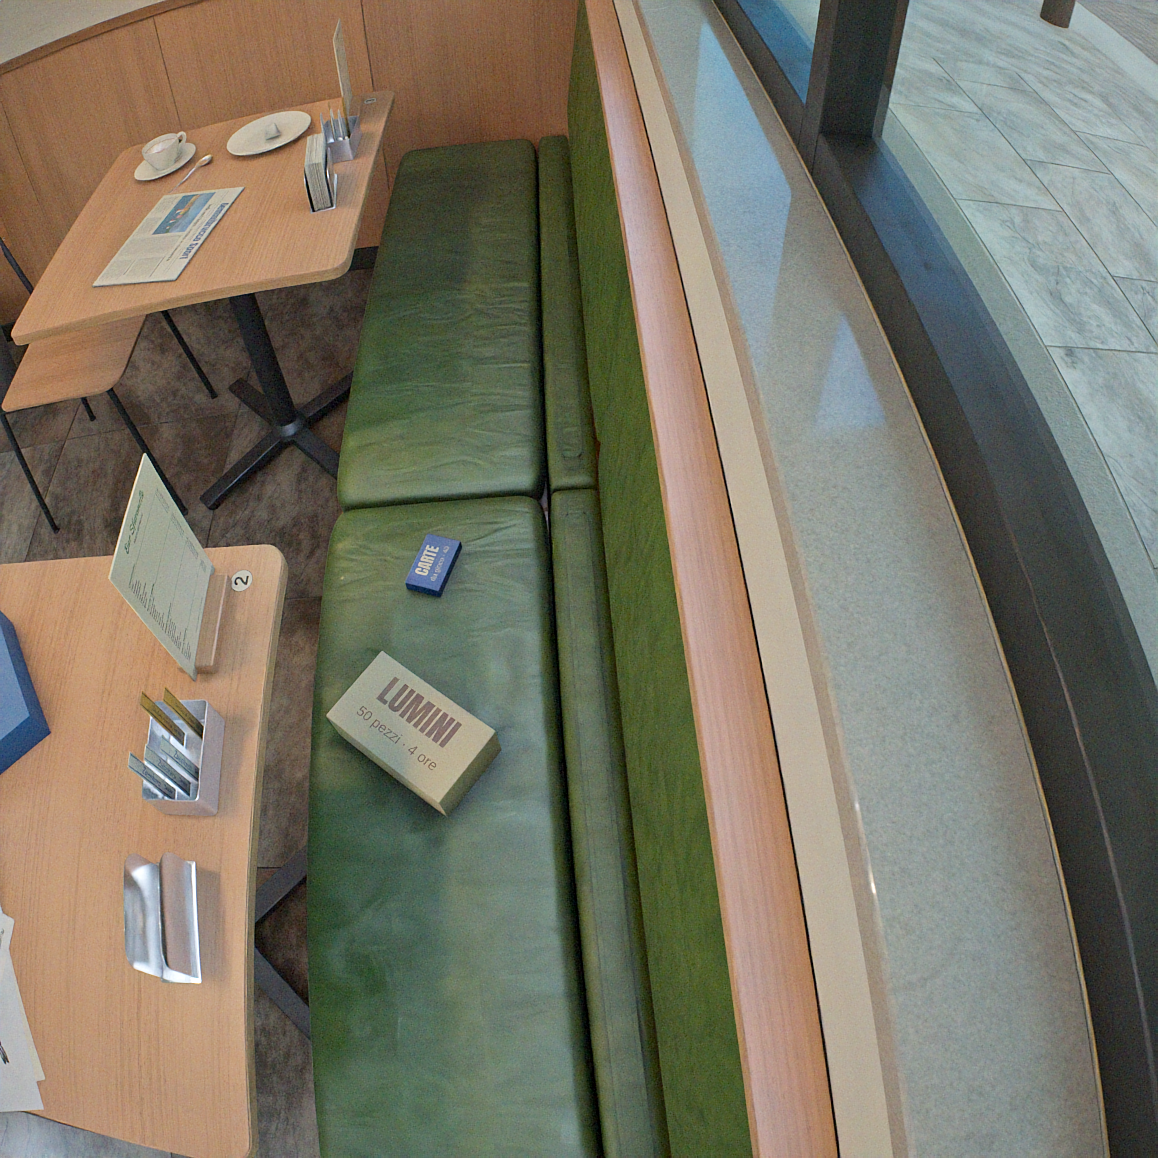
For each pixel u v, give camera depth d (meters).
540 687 1.186
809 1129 0.429
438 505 1.352
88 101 1.668
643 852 0.903
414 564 1.260
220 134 1.536
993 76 3.526
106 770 0.779
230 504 1.903
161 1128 0.577
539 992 0.953
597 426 1.312
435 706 1.087
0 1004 0.611
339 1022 0.910
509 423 1.442
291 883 1.395
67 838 0.731
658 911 0.816
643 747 0.889
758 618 0.613
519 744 1.134
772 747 0.571
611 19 1.265
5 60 1.451
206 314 2.296
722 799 0.550
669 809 0.755
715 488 0.689
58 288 1.246
